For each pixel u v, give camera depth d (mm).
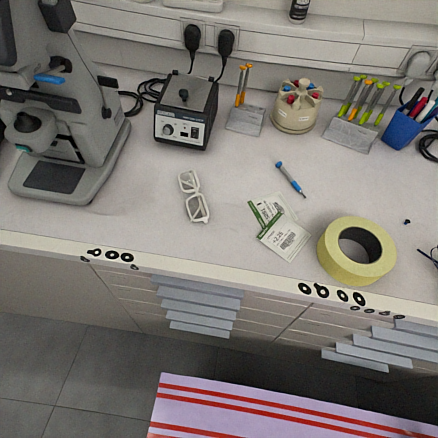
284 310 728
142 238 612
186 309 794
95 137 613
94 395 1264
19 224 616
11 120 593
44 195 625
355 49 710
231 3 731
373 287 584
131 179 690
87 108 586
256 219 651
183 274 582
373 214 672
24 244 593
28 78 457
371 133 759
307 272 592
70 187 635
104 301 936
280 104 759
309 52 728
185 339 1266
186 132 707
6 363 1313
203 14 700
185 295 714
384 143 789
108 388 1277
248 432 639
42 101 557
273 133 793
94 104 602
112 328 1396
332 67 748
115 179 687
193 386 674
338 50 716
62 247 594
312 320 760
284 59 749
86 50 881
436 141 799
